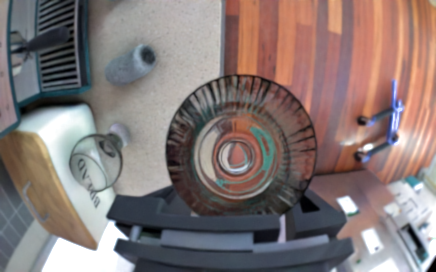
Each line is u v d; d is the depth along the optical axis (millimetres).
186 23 318
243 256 58
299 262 50
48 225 326
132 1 295
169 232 74
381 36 1028
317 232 83
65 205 273
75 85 312
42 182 253
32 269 268
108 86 366
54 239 440
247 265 55
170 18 314
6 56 123
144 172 456
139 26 318
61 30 172
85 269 1135
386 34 1011
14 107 154
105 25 312
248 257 57
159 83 366
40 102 377
